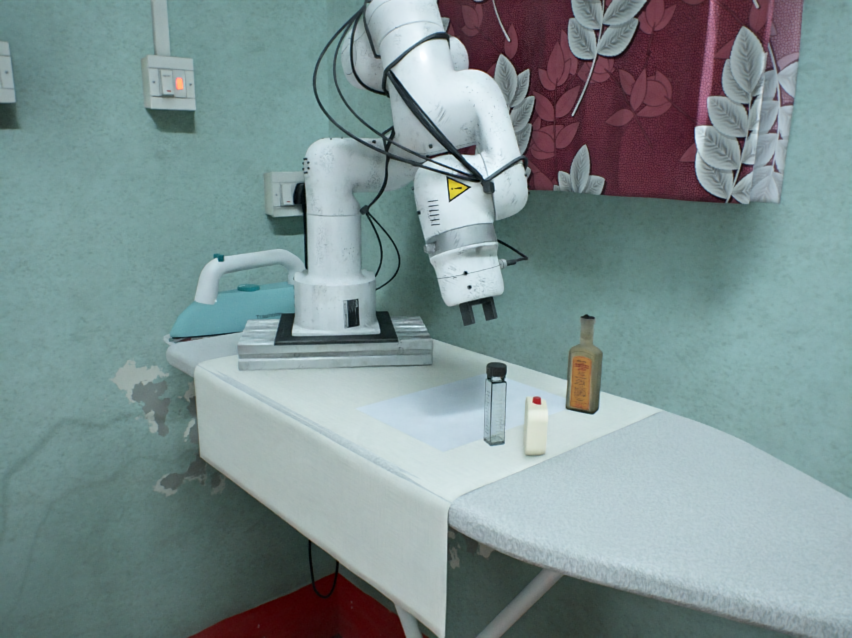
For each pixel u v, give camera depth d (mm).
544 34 955
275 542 1652
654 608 1091
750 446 815
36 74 1172
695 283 965
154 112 1304
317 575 1752
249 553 1610
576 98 933
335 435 831
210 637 1583
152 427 1408
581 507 673
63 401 1291
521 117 1010
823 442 871
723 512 668
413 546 732
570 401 910
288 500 921
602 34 894
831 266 836
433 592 717
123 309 1331
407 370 1066
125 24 1247
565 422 875
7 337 1213
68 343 1278
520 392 977
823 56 812
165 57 1260
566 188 973
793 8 761
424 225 790
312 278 1084
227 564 1578
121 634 1444
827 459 871
